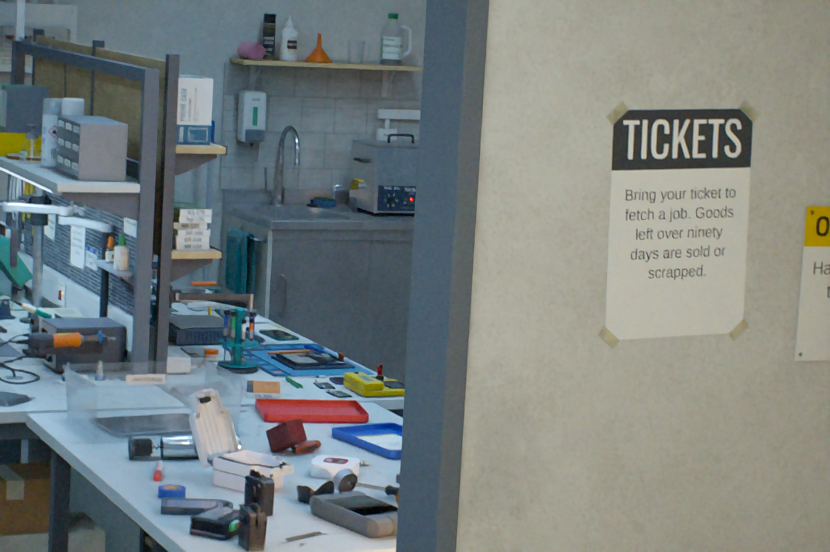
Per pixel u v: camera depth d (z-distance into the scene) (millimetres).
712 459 2850
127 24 8600
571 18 2666
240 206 8785
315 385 5720
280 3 8852
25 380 5565
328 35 8959
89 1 8523
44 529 5419
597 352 2753
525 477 2737
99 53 6176
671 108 2744
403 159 8712
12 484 5362
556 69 2668
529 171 2674
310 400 5319
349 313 8575
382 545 4083
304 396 5565
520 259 2687
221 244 8903
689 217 2778
